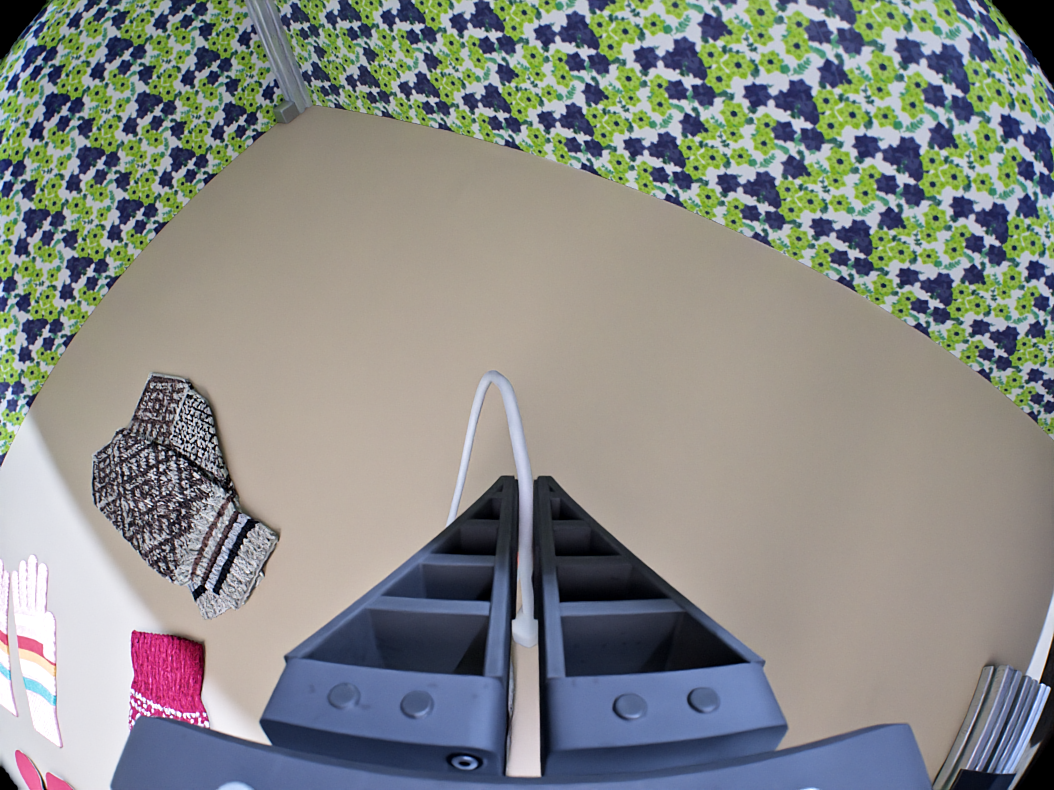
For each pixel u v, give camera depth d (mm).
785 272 438
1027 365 316
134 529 348
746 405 381
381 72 513
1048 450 331
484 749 51
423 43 445
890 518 331
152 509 352
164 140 467
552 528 103
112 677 301
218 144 549
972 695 249
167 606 333
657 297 430
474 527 104
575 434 380
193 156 523
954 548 311
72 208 390
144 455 366
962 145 228
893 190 310
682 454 368
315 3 436
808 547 329
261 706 300
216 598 329
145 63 368
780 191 390
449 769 54
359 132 577
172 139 477
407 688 60
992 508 319
